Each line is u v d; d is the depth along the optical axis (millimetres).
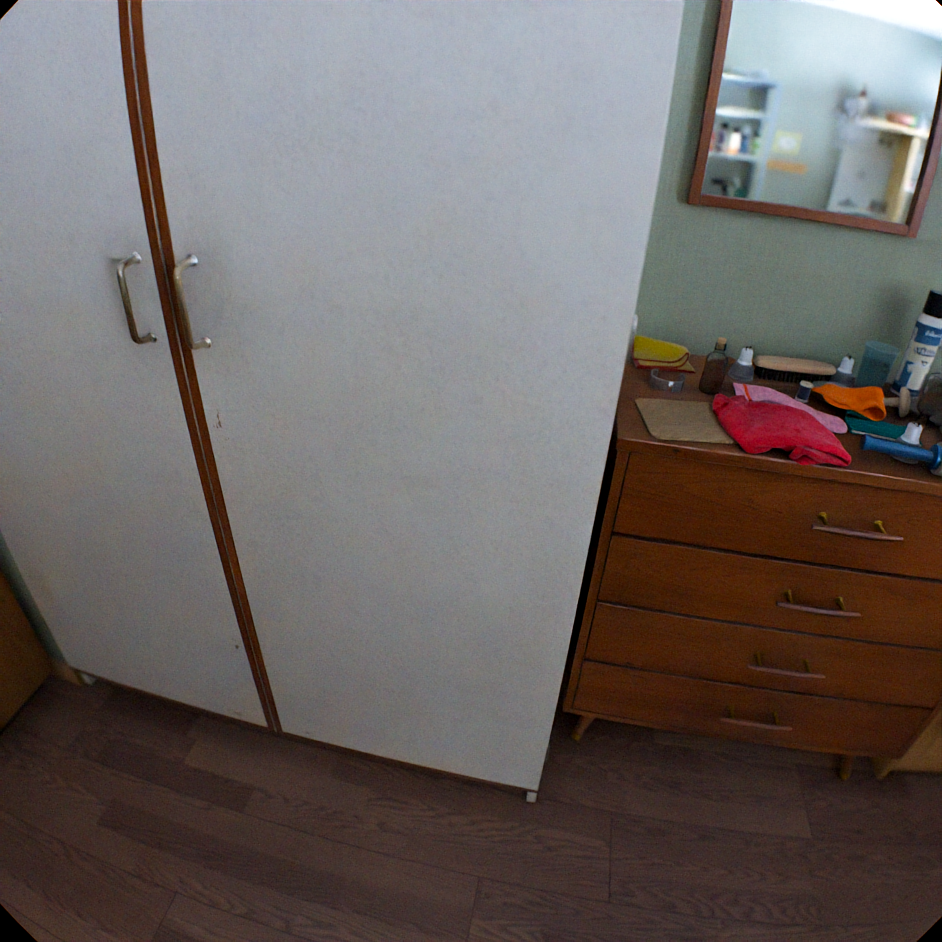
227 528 909
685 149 1014
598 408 675
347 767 1242
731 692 1093
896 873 1025
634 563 977
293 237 642
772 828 1141
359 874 1045
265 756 1249
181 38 547
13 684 1179
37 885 921
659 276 1142
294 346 715
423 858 1081
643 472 883
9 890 889
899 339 1097
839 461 801
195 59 557
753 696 1087
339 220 622
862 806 1172
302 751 1268
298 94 560
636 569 982
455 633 928
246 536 912
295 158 595
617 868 1075
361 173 591
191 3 527
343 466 798
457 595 883
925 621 917
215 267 680
